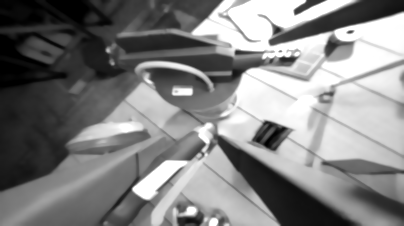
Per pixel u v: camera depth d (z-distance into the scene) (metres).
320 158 0.320
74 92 1.524
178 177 0.409
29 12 1.665
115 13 1.520
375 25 0.312
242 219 0.354
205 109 0.209
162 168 0.080
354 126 0.308
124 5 1.494
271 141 0.326
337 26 0.116
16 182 1.749
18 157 1.778
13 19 1.536
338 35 0.311
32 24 1.379
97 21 1.586
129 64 0.153
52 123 1.655
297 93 0.343
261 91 0.366
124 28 1.468
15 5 1.559
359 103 0.308
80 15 1.672
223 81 0.178
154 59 0.136
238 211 0.358
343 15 0.105
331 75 0.327
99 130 0.276
